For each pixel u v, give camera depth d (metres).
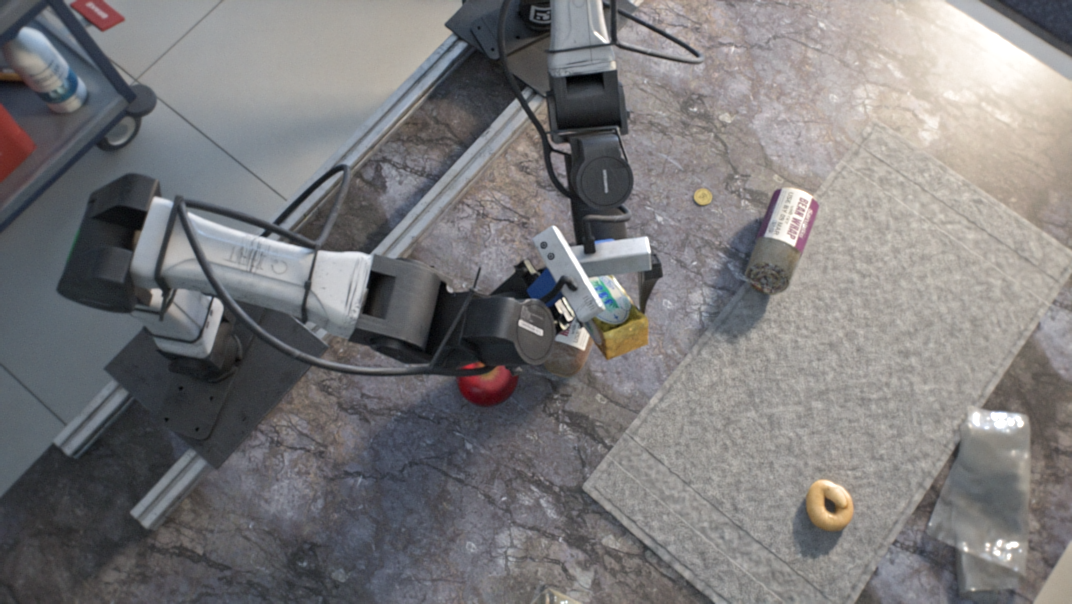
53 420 1.995
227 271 0.763
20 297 2.080
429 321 0.819
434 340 0.832
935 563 1.149
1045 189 1.309
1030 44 2.321
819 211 1.289
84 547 1.141
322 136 2.214
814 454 1.185
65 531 1.146
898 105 1.348
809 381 1.214
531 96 1.315
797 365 1.221
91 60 1.880
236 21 2.309
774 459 1.182
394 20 2.316
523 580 1.136
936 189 1.302
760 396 1.207
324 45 2.291
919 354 1.228
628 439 1.187
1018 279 1.262
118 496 1.160
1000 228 1.285
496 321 0.796
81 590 1.125
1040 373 1.226
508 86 1.348
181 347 1.008
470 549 1.147
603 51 0.962
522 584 1.135
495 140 1.287
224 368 1.144
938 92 1.355
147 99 2.029
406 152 1.313
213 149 2.199
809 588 1.134
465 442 1.187
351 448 1.183
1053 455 1.193
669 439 1.188
